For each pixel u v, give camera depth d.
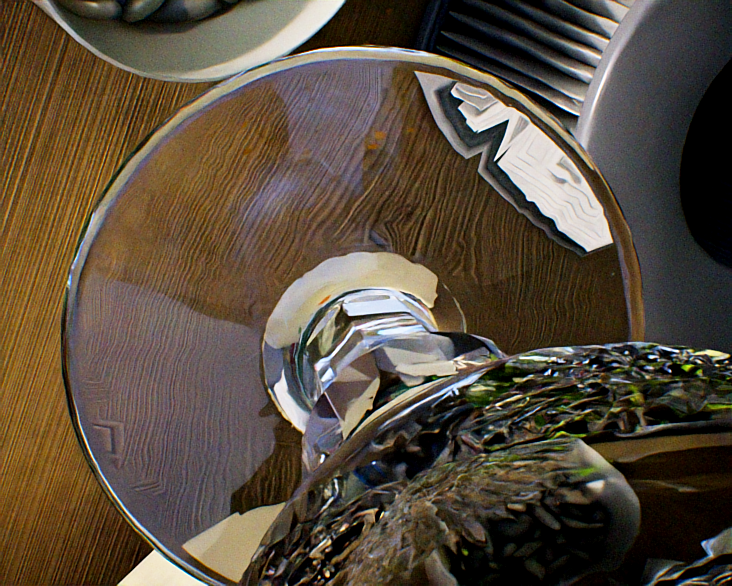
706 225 0.436
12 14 0.369
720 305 0.404
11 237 0.386
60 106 0.381
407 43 0.420
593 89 0.368
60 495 0.413
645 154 0.378
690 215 0.441
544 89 0.388
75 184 0.389
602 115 0.369
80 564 0.422
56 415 0.406
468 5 0.417
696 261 0.396
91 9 0.338
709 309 0.403
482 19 0.417
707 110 0.458
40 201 0.386
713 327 0.405
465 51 0.414
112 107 0.387
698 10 0.372
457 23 0.418
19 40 0.372
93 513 0.419
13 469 0.405
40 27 0.373
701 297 0.400
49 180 0.386
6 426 0.400
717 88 0.455
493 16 0.409
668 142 0.380
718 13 0.375
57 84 0.379
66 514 0.416
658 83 0.373
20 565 0.414
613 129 0.371
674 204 0.387
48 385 0.402
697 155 0.456
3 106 0.375
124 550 0.427
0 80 0.373
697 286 0.399
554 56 0.386
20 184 0.383
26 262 0.389
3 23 0.369
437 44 0.417
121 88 0.387
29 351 0.397
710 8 0.374
